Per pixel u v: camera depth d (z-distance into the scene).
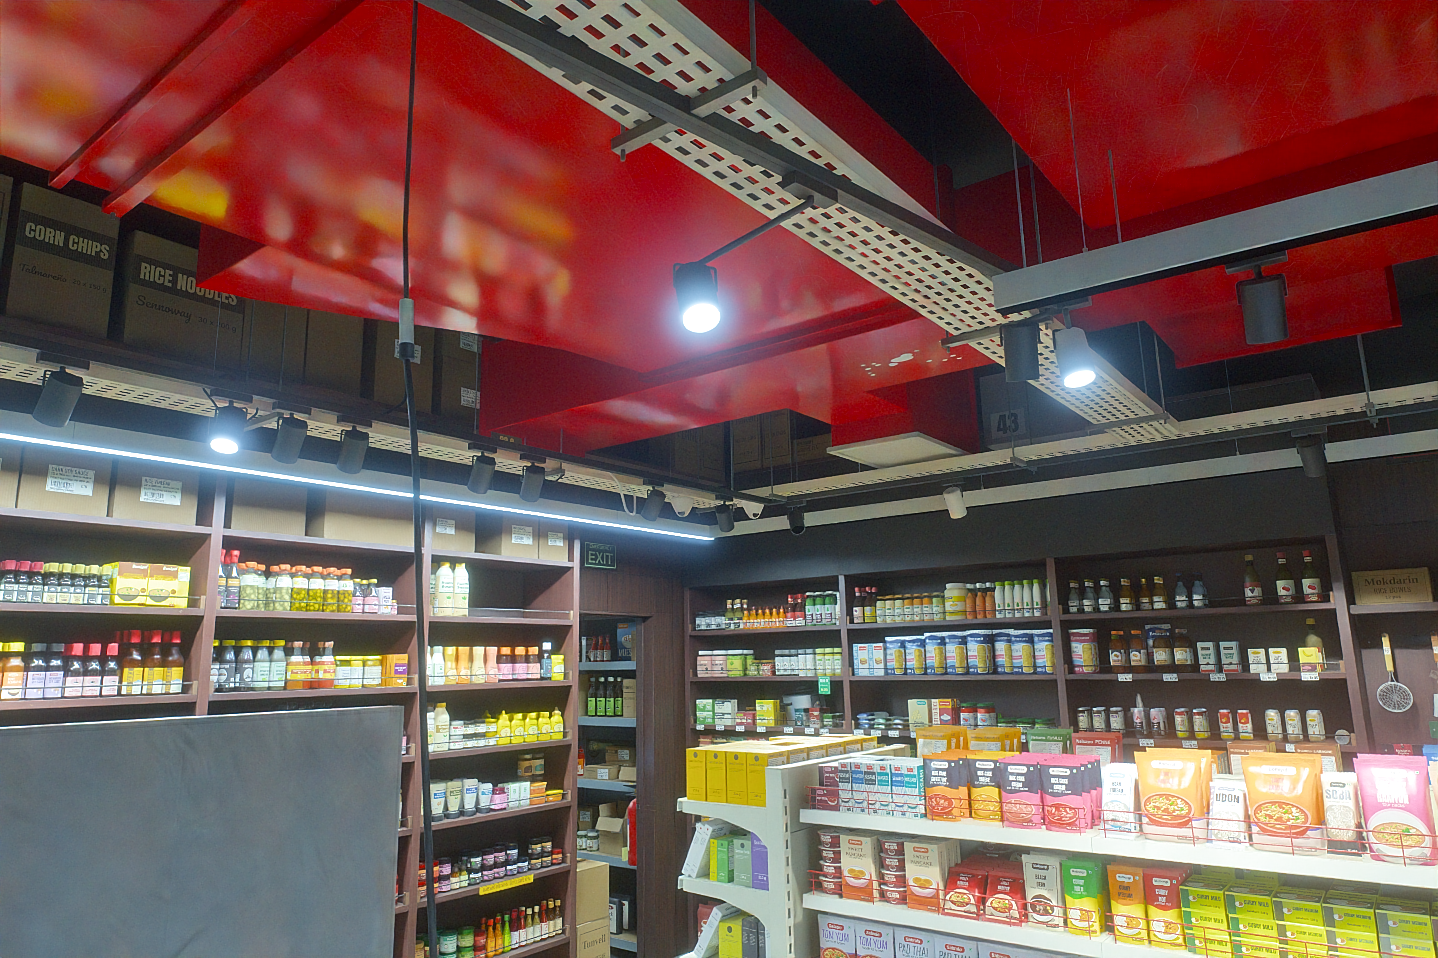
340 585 3.901
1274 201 2.251
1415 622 4.073
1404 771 2.063
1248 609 4.151
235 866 1.690
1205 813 2.360
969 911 2.552
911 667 5.123
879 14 2.643
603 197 2.139
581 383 3.711
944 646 5.085
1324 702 4.241
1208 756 2.418
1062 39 1.728
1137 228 2.444
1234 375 4.678
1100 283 1.760
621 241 2.364
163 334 3.458
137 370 2.497
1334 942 2.055
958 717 5.021
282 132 1.855
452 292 2.665
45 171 3.380
